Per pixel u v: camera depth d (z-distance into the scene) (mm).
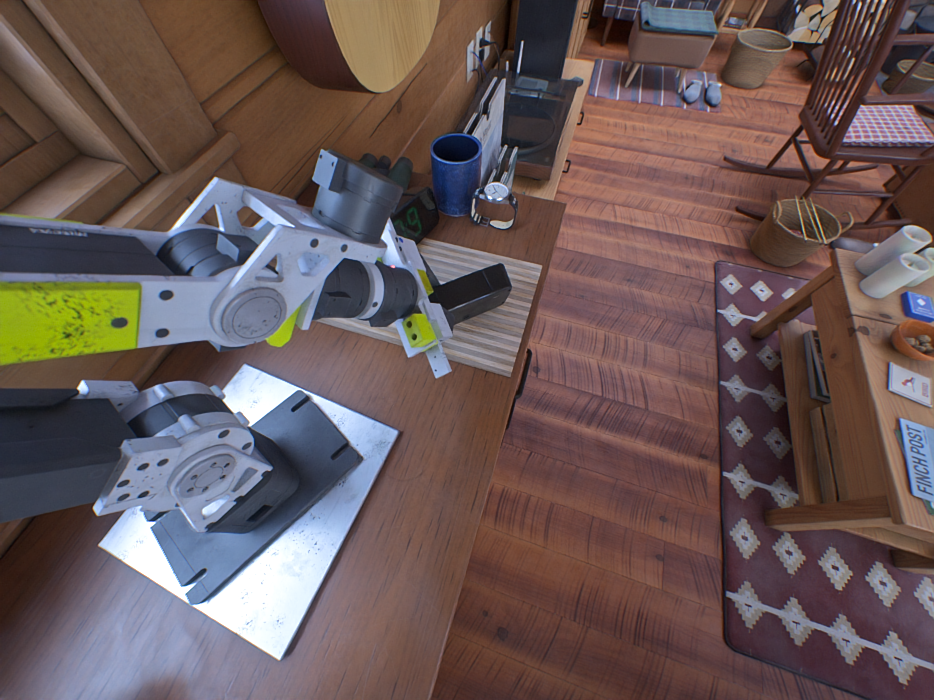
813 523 1043
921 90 2477
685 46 2331
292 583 363
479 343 509
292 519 386
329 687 330
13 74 340
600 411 1419
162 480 244
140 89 379
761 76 2556
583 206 2014
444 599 363
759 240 1779
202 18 434
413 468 427
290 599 357
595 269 1783
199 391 290
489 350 504
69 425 211
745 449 1333
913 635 1057
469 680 1026
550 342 1578
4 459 172
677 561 1165
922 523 798
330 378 486
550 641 1067
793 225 1818
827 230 1694
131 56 363
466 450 437
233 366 497
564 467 1315
